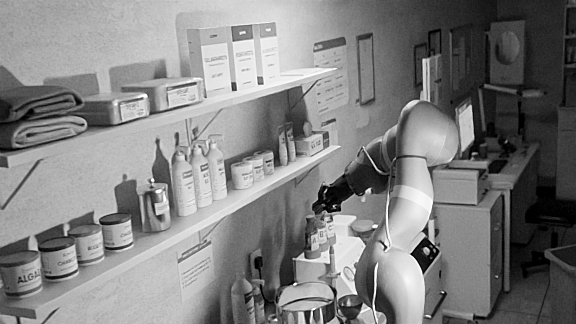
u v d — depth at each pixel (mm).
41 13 1840
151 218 2089
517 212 6223
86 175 2001
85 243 1848
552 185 7761
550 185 7770
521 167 5585
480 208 4724
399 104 4585
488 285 4837
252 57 2576
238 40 2482
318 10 3357
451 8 5718
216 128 2587
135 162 2185
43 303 1640
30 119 1629
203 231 2540
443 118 2059
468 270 4869
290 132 2915
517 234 6274
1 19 1735
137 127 1892
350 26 3738
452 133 2071
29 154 1576
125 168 2145
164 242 2020
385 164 2277
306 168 2867
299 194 3257
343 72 3675
